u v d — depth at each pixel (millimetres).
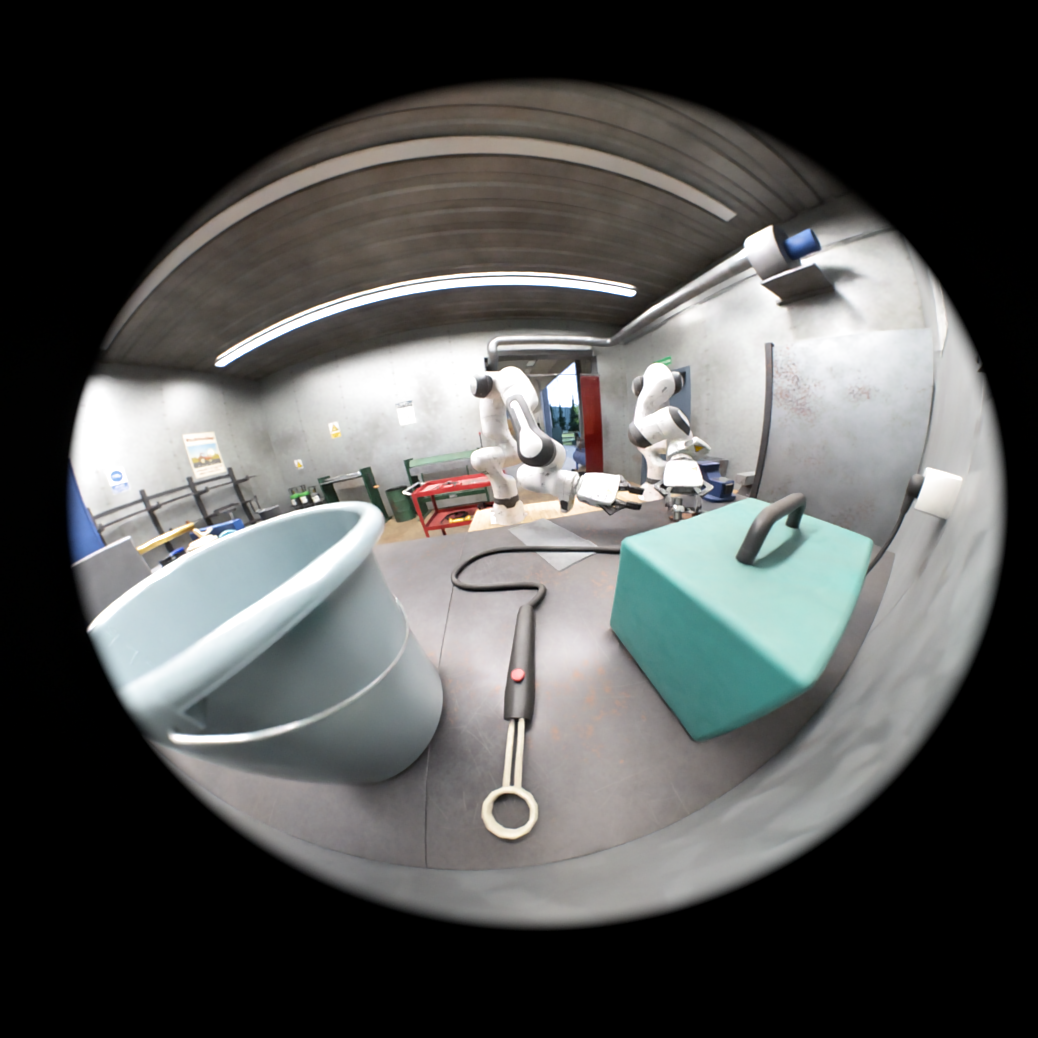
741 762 75
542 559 491
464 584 402
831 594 82
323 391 2440
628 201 636
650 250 1171
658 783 85
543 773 112
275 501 2515
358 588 111
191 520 1041
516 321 2709
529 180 501
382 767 80
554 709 180
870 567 134
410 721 118
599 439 3858
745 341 1310
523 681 197
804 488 718
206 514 1247
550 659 248
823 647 56
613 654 242
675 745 116
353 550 95
